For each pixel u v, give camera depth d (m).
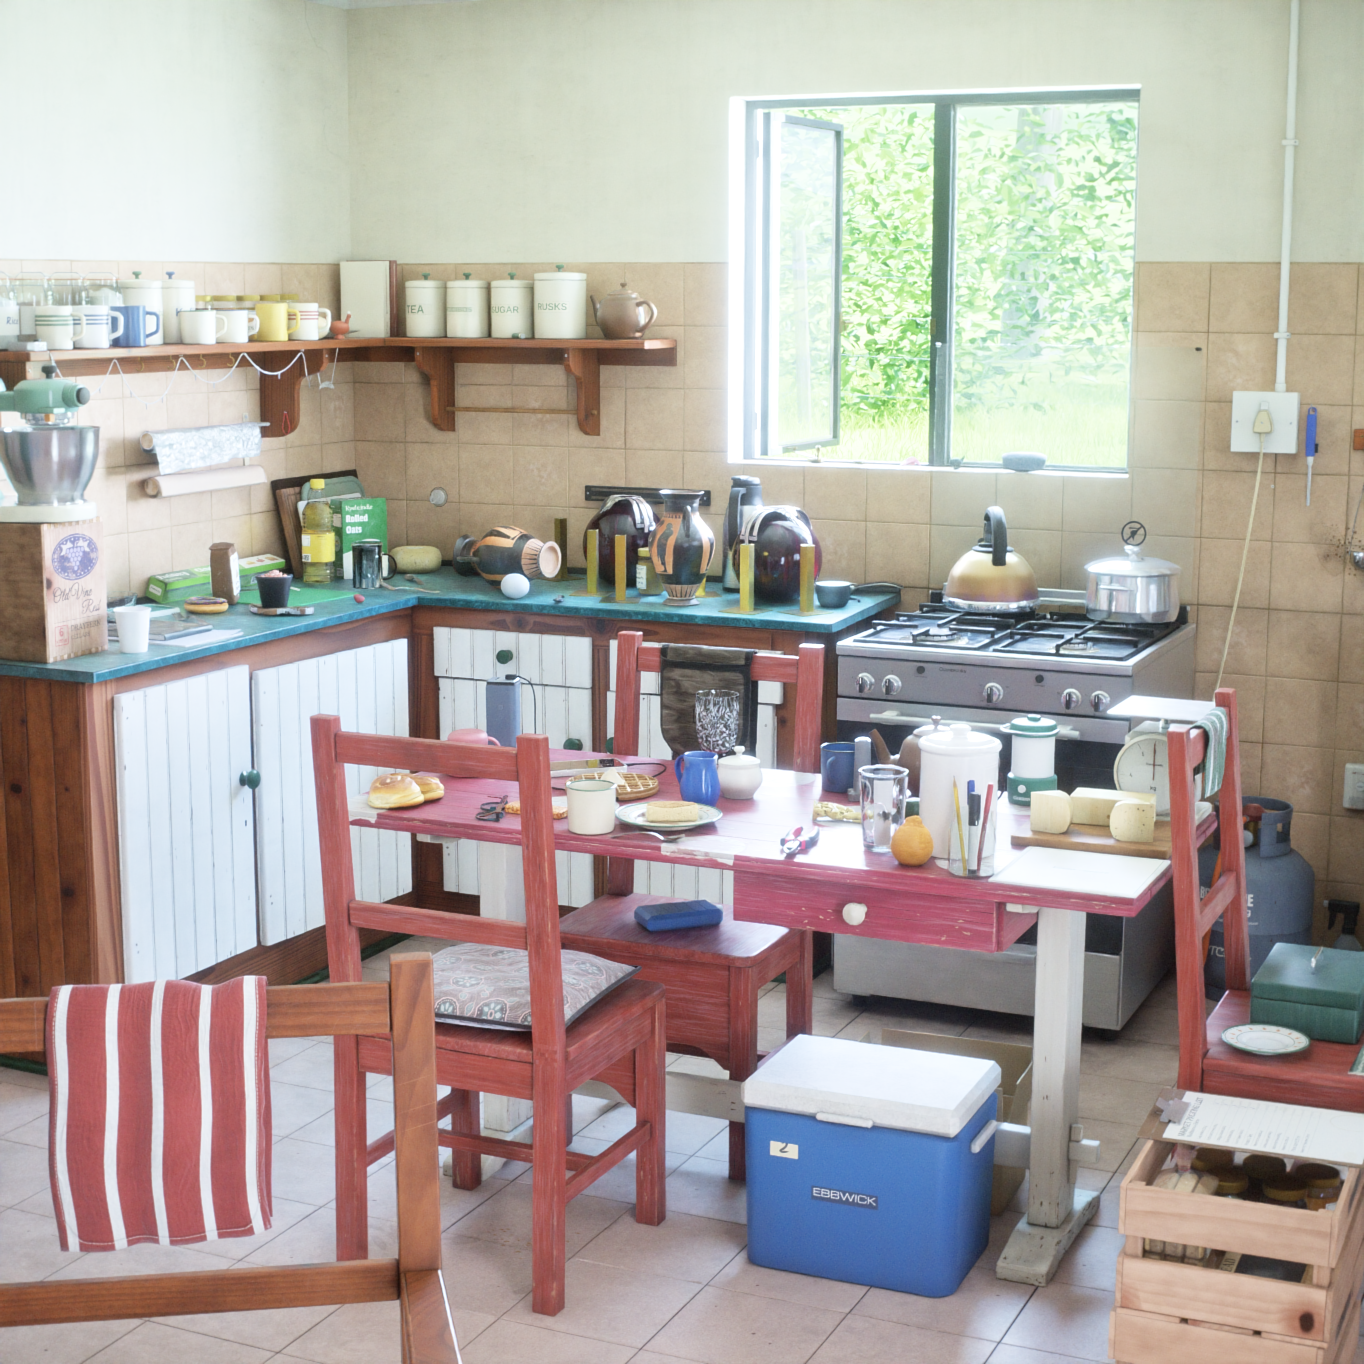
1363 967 3.778
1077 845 3.753
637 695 4.542
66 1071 2.210
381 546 5.836
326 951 5.505
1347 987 3.669
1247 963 3.955
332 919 3.723
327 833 3.684
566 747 5.559
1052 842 3.770
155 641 4.925
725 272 5.837
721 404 5.902
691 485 5.976
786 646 5.331
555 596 5.695
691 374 5.924
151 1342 3.567
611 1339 3.590
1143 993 5.178
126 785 4.706
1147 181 5.348
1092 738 4.864
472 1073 3.684
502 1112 4.341
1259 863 5.214
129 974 4.775
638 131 5.879
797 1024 4.455
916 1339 3.590
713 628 5.403
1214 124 5.260
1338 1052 3.616
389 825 4.016
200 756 4.937
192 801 4.923
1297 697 5.393
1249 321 5.298
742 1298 3.739
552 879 3.541
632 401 6.009
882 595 5.727
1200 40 5.241
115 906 4.734
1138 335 5.414
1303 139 5.180
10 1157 4.330
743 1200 4.147
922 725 4.974
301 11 5.991
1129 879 3.562
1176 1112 3.462
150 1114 2.222
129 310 5.109
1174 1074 4.816
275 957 5.302
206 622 5.193
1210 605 5.448
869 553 5.796
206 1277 2.258
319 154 6.124
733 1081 4.189
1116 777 3.943
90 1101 2.214
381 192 6.232
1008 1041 5.032
